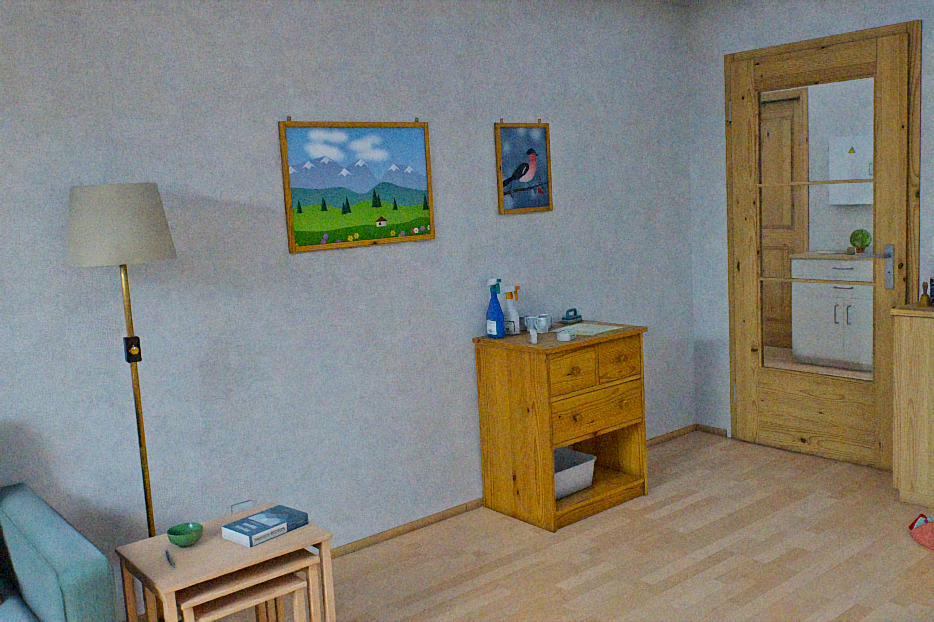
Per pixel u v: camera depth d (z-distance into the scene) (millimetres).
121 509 3023
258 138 3256
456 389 3939
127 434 3020
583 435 3800
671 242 4850
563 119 4257
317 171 3405
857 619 2862
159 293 3058
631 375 3973
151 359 3056
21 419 2803
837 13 4158
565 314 4354
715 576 3227
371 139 3552
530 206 4135
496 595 3175
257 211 3272
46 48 2779
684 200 4899
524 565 3413
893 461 3779
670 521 3769
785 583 3141
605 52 4415
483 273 3996
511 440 3851
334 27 3428
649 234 4725
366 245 3587
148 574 2320
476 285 3974
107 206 2602
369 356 3631
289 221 3335
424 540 3714
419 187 3719
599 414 3850
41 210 2800
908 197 3998
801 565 3277
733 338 4816
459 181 3873
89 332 2918
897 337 3698
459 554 3551
